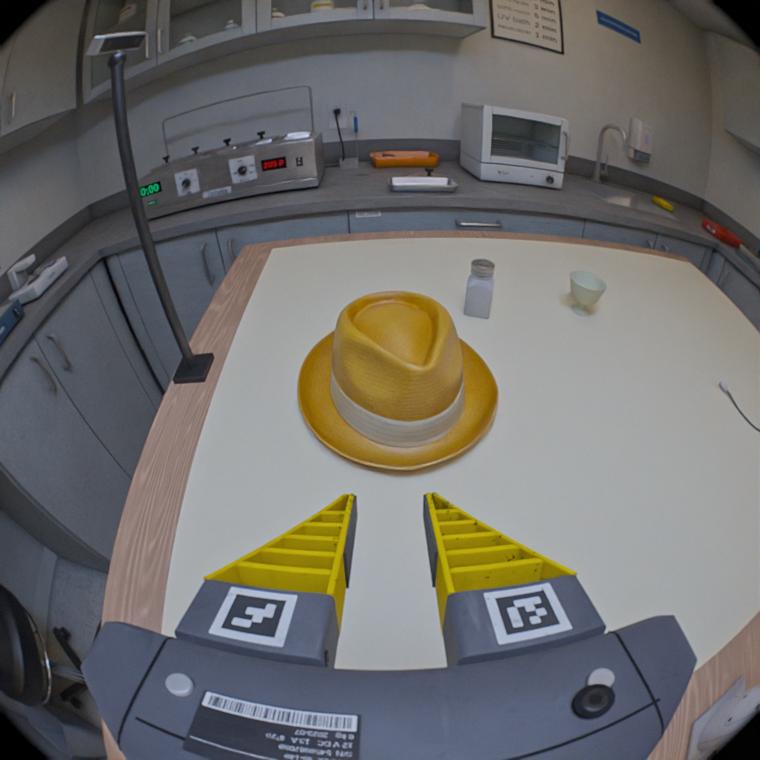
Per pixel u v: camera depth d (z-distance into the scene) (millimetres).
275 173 981
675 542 300
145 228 378
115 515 959
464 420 462
